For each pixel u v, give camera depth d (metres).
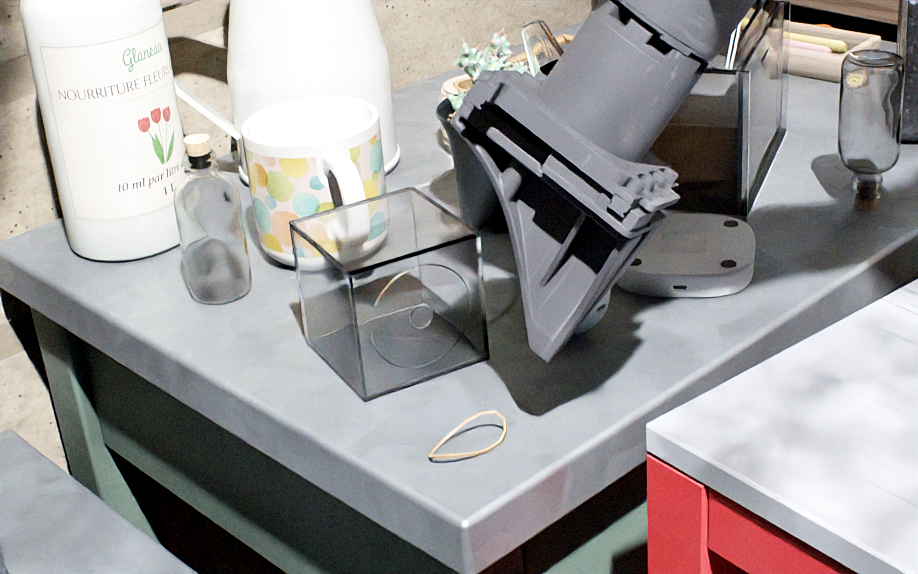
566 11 1.321
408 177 0.995
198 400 0.785
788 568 0.597
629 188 0.602
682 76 0.602
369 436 0.699
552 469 0.664
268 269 0.878
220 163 1.048
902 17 0.933
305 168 0.828
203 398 0.780
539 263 0.647
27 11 0.838
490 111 0.625
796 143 0.998
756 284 0.811
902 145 0.982
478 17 1.242
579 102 0.607
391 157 1.001
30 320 1.017
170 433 0.893
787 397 0.653
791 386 0.662
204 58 1.056
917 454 0.604
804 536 0.579
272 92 0.941
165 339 0.806
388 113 0.989
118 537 0.872
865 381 0.660
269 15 0.925
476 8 1.237
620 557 0.776
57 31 0.831
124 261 0.906
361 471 0.679
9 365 1.015
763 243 0.858
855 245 0.847
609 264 0.618
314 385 0.748
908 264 0.863
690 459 0.625
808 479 0.594
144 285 0.872
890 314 0.715
